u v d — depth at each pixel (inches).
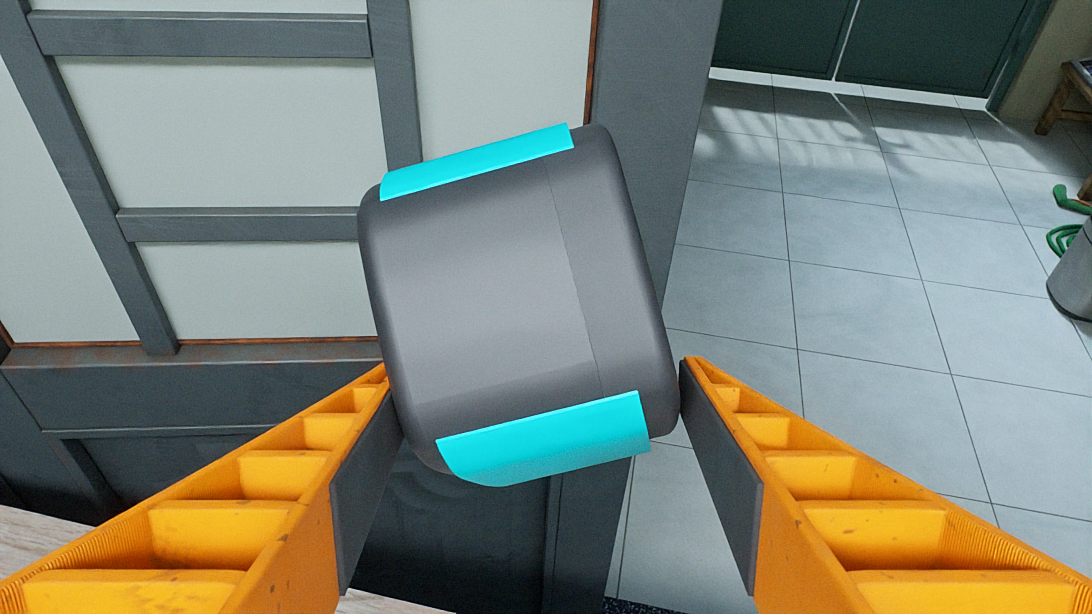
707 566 57.05
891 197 99.05
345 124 20.23
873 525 3.66
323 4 17.98
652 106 19.25
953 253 89.79
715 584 55.94
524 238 5.18
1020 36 112.79
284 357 25.11
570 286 5.11
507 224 5.22
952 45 115.33
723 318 79.15
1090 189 98.93
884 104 120.91
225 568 3.75
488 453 5.35
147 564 3.68
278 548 3.27
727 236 90.77
